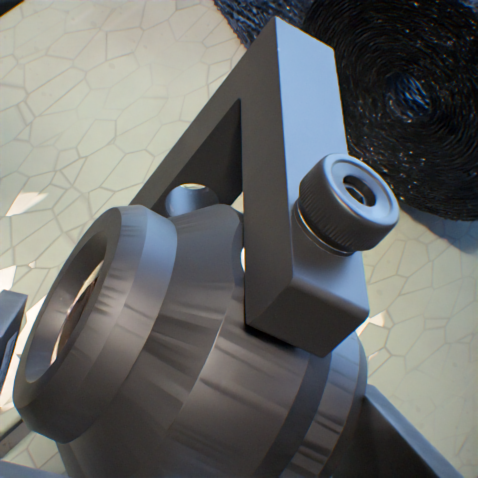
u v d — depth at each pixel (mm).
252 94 190
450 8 307
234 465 159
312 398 164
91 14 382
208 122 206
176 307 160
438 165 357
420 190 368
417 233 383
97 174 361
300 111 177
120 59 379
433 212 371
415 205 375
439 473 133
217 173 209
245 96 193
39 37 374
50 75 370
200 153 206
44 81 369
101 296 159
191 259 164
